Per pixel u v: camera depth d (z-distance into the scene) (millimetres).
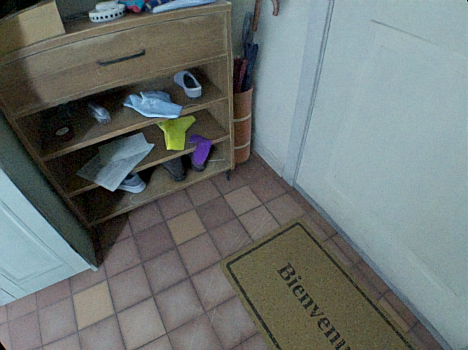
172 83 1103
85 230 1092
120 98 1020
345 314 894
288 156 1260
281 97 1153
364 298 931
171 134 1102
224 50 859
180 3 708
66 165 1016
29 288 860
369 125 786
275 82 1150
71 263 899
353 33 709
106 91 1041
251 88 1190
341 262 1042
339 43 768
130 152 1065
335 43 782
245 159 1496
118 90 1066
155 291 974
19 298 922
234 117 1255
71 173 982
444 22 480
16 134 718
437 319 777
